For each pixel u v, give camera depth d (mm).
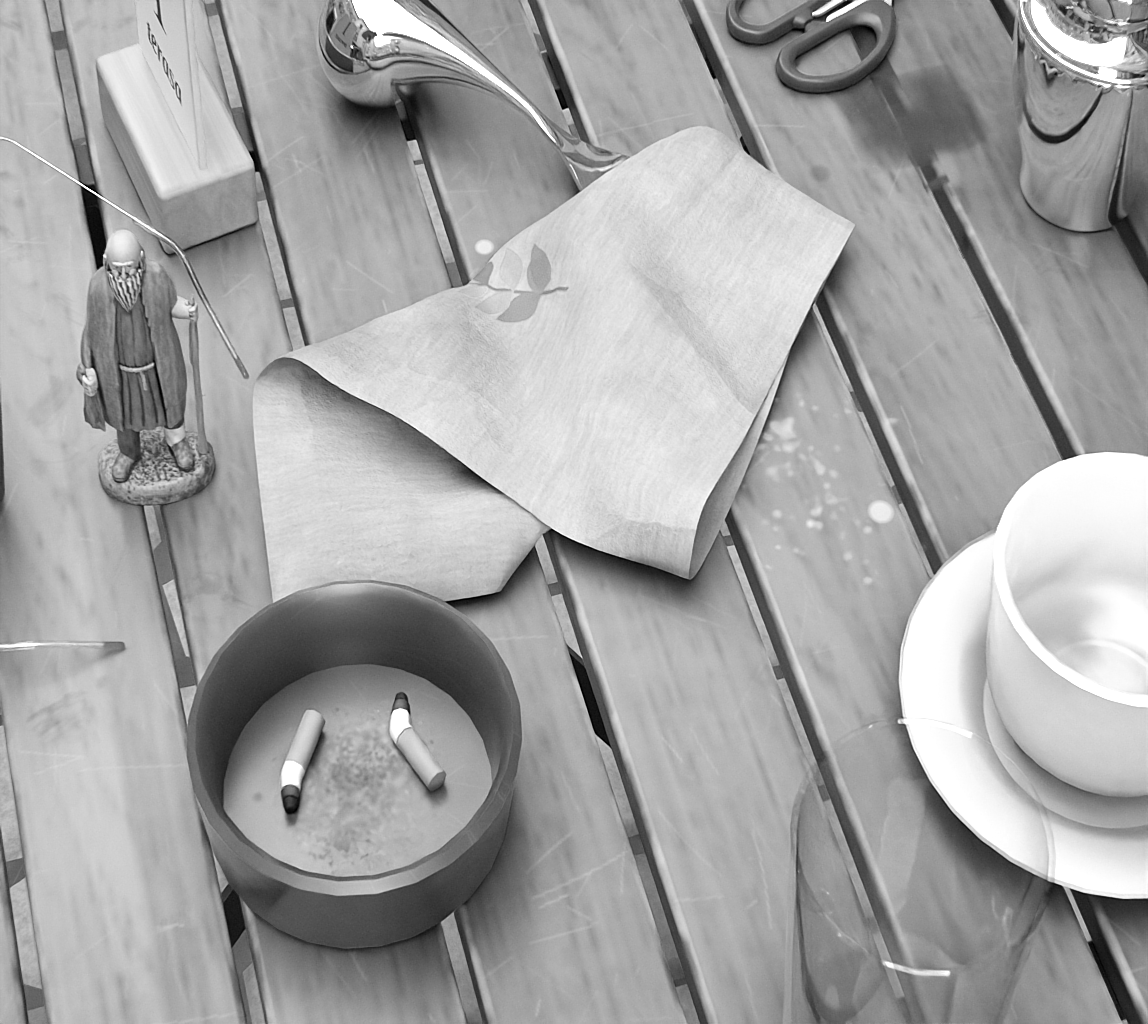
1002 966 768
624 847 792
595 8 1044
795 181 982
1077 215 962
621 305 899
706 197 939
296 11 1038
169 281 825
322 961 764
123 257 805
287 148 987
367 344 892
